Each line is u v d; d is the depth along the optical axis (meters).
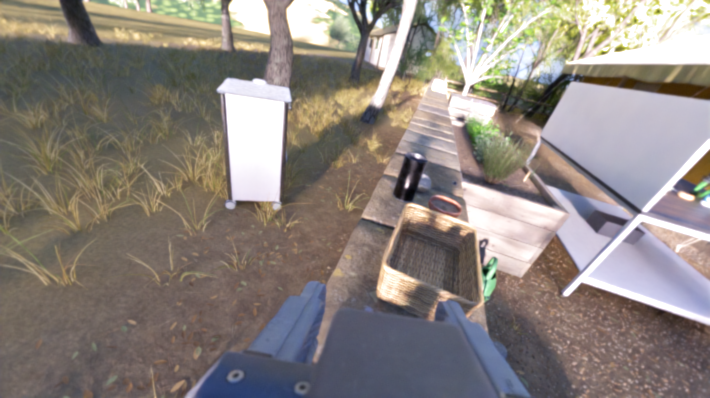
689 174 4.229
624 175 1.699
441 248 0.905
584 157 2.156
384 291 0.695
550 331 1.612
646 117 1.678
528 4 9.502
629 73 5.566
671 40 9.278
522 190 2.031
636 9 8.100
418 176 1.089
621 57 7.023
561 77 10.452
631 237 2.344
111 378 0.989
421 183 1.234
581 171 2.160
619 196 1.691
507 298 1.781
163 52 6.645
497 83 11.176
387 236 0.915
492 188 1.933
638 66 5.375
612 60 6.740
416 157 1.139
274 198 2.036
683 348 1.722
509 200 1.747
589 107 2.314
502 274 1.990
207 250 1.608
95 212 1.634
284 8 3.700
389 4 8.622
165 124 2.861
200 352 1.126
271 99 1.614
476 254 0.719
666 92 5.122
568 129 2.530
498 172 1.923
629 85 6.153
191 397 0.059
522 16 10.011
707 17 8.432
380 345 0.050
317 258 1.739
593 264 1.737
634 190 1.589
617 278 1.861
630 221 1.564
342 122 4.551
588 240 2.270
